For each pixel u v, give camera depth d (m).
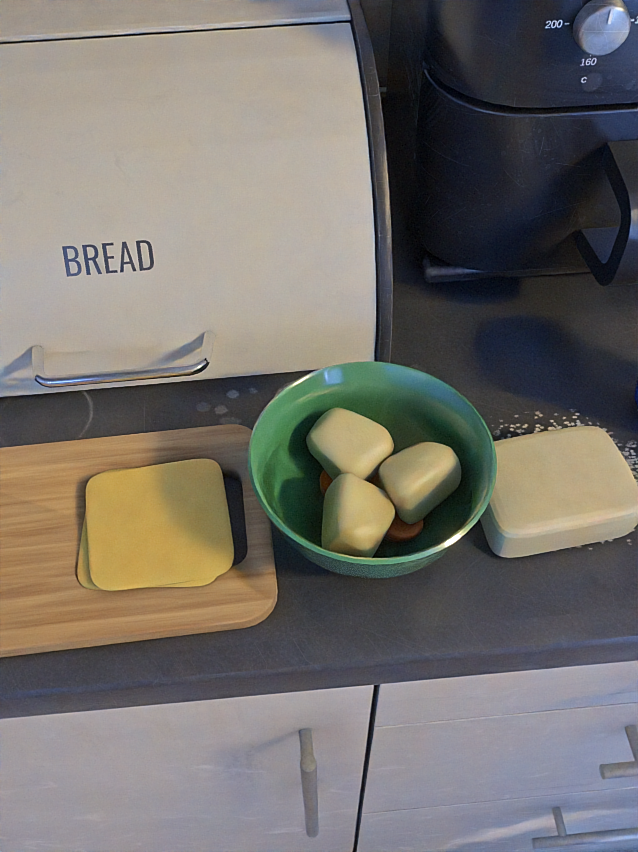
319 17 0.586
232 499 0.559
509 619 0.505
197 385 0.621
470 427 0.522
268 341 0.593
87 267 0.551
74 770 0.666
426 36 0.561
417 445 0.526
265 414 0.518
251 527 0.532
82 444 0.573
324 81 0.559
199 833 0.879
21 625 0.492
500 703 0.628
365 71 0.558
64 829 0.814
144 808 0.778
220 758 0.675
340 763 0.718
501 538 0.512
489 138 0.561
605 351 0.637
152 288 0.562
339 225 0.558
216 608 0.498
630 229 0.539
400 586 0.519
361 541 0.486
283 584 0.520
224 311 0.575
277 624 0.504
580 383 0.618
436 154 0.598
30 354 0.580
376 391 0.556
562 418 0.598
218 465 0.558
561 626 0.501
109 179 0.543
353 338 0.600
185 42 0.574
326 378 0.543
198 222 0.550
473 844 1.064
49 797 0.721
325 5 0.596
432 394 0.540
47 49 0.570
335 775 0.747
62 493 0.549
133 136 0.545
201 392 0.616
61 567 0.516
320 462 0.540
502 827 0.996
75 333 0.574
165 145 0.545
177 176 0.546
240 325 0.583
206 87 0.555
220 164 0.547
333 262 0.566
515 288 0.681
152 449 0.570
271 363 0.609
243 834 0.901
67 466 0.562
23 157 0.540
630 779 0.860
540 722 0.676
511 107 0.548
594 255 0.600
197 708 0.578
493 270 0.649
